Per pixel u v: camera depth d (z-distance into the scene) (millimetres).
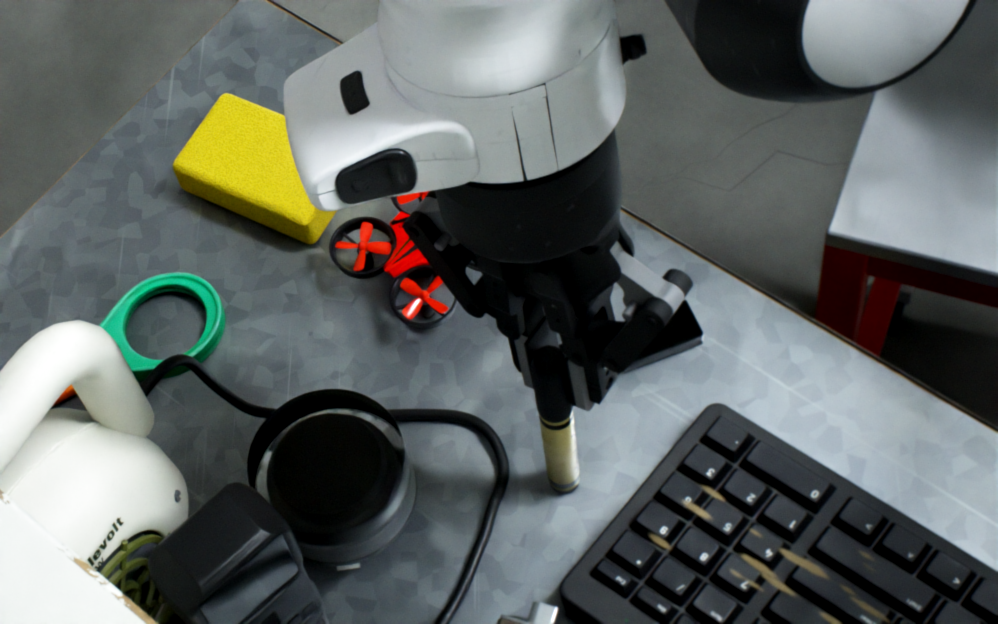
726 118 1964
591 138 680
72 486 812
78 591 407
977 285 1044
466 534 927
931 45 571
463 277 812
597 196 714
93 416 848
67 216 1081
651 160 1955
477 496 937
